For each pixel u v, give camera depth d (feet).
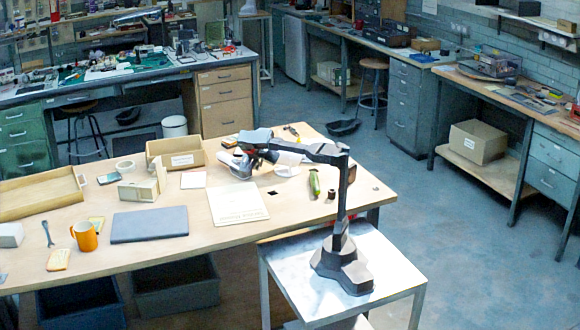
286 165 7.123
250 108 13.540
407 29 13.555
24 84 11.692
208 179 7.131
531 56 10.805
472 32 12.633
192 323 7.082
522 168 9.499
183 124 13.363
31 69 17.286
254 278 8.050
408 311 8.062
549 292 8.020
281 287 5.522
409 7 15.021
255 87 13.368
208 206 6.455
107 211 6.366
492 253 9.337
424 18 14.454
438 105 11.938
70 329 6.484
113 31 17.130
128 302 7.482
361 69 18.574
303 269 5.689
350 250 5.549
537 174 9.188
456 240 9.854
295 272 5.643
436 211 10.921
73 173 7.148
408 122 13.029
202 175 7.190
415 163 13.133
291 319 7.140
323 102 17.666
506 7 11.073
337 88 17.220
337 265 5.545
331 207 6.348
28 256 5.393
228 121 13.429
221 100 13.112
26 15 16.764
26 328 6.724
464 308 7.980
